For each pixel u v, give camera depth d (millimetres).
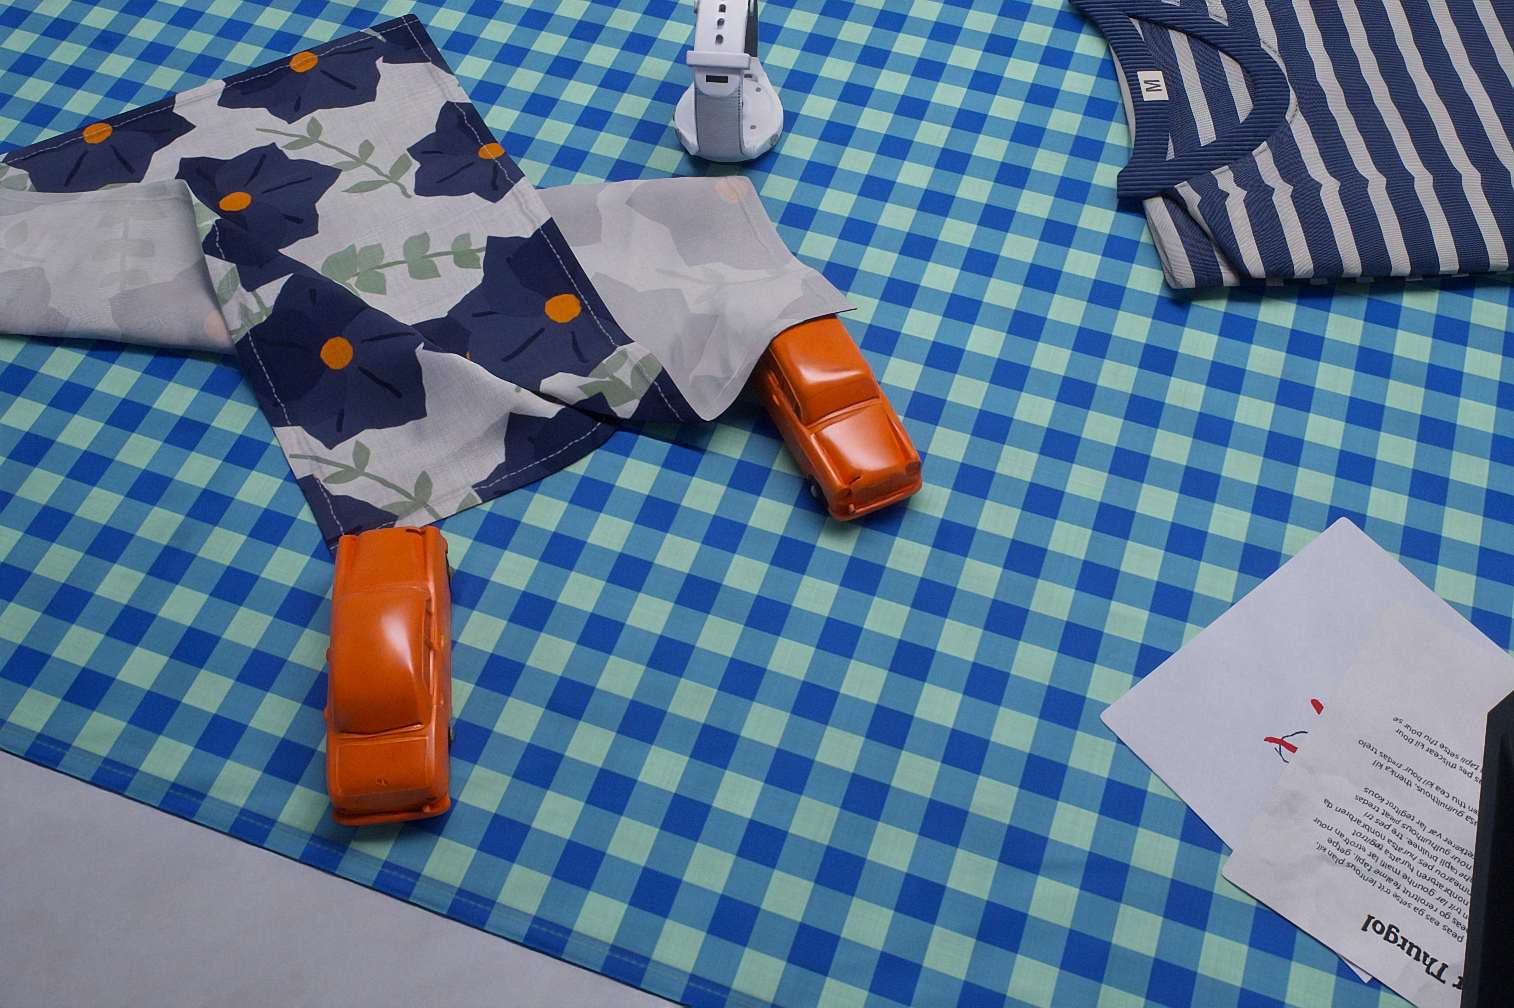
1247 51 673
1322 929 463
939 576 537
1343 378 582
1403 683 509
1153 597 530
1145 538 544
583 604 533
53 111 680
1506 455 560
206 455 572
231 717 511
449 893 476
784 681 515
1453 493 552
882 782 494
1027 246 623
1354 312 600
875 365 590
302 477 564
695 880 477
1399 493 552
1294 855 476
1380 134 639
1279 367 585
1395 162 629
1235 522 547
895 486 542
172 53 700
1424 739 497
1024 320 601
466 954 466
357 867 481
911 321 602
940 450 567
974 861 478
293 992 461
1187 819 485
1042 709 507
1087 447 566
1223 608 527
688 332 593
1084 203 636
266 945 469
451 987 461
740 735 504
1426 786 488
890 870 477
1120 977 457
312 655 524
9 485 566
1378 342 591
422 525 551
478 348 589
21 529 555
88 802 497
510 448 565
